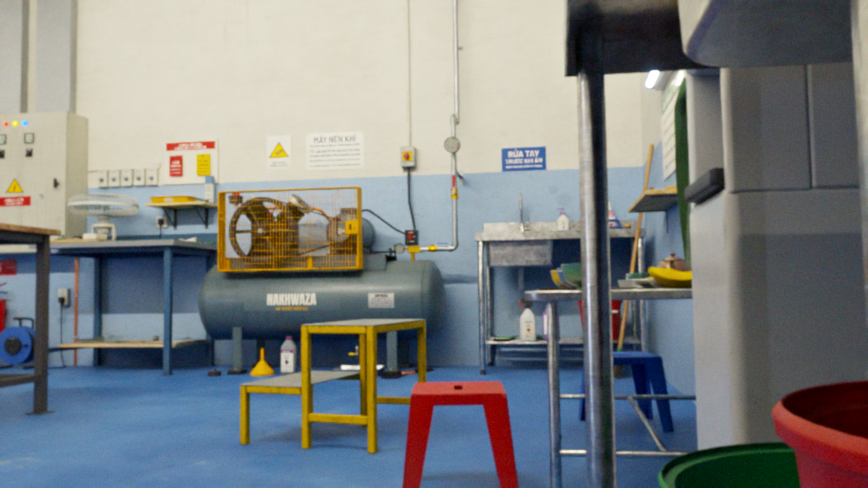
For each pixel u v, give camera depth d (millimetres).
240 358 4725
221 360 5295
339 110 5267
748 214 1047
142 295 5417
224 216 4788
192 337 5339
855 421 402
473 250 5064
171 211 5419
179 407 3355
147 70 5513
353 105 5254
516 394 3606
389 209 5170
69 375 4782
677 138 2762
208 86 5431
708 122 1333
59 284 5523
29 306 5550
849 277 1022
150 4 5540
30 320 5543
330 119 5274
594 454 972
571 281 1735
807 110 1044
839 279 1023
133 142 5497
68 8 5548
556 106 5034
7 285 5588
